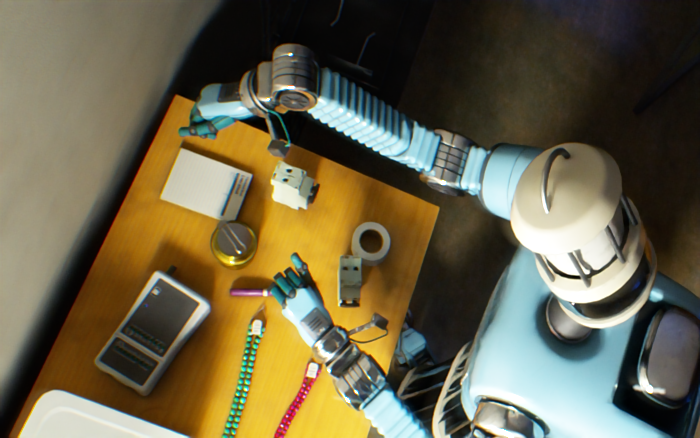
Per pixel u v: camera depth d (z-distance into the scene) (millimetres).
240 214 1440
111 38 1195
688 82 3010
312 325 1291
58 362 1274
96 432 1170
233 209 1431
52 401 1160
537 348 1179
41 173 1117
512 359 1172
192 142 1445
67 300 1359
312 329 1293
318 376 1411
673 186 2853
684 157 2906
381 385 1327
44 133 1088
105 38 1175
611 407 1195
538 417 1188
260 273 1424
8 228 1076
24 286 1181
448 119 2603
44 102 1060
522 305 1205
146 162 1406
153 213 1387
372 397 1329
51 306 1301
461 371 1670
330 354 1297
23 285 1176
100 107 1236
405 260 1528
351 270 1408
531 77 2763
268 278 1427
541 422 1202
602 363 1205
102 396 1283
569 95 2800
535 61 2788
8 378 1230
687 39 2502
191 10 1488
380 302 1488
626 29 2973
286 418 1373
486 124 2649
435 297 2421
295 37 1653
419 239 1549
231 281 1403
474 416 1204
